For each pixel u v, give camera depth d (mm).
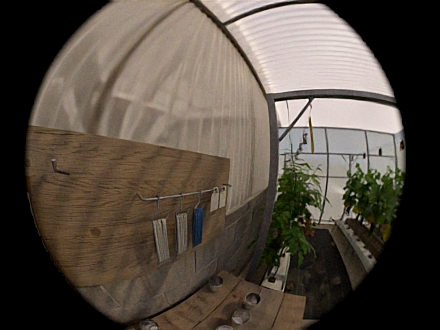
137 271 153
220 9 330
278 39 545
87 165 114
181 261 304
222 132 583
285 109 1928
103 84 138
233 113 661
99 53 87
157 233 185
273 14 276
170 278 248
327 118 1619
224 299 267
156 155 242
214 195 350
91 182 119
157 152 244
